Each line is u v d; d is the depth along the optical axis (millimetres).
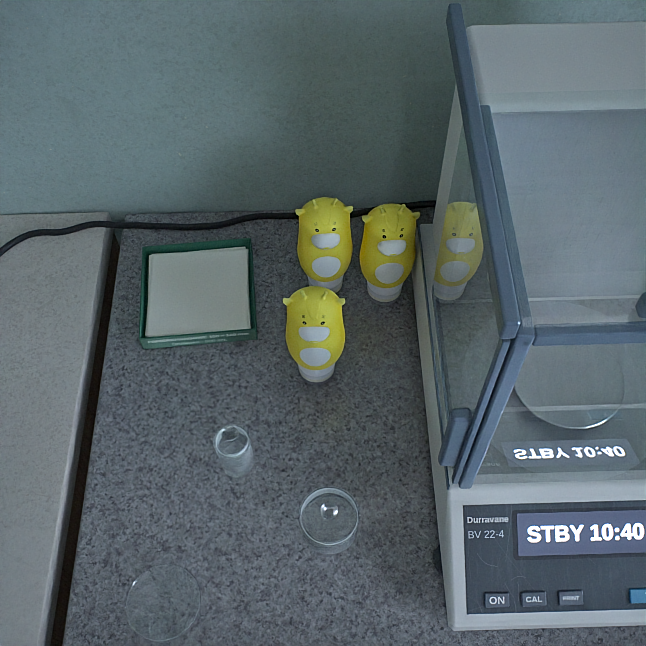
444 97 730
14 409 724
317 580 638
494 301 410
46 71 693
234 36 667
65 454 700
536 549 590
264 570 643
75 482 722
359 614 624
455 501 593
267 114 742
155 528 663
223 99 725
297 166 803
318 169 808
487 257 424
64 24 653
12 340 765
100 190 826
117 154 782
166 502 675
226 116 743
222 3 639
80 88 710
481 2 645
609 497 593
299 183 825
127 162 792
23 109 730
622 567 590
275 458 696
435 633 616
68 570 696
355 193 841
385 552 650
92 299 790
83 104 726
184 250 810
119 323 774
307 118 748
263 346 758
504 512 592
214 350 756
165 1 637
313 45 677
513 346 410
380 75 706
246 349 756
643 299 390
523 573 590
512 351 414
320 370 705
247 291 777
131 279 802
